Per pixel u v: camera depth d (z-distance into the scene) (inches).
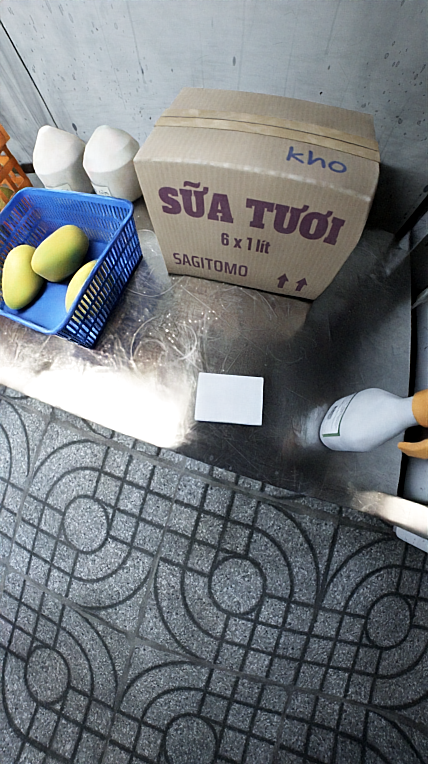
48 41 11.71
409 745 14.41
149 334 14.58
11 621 16.97
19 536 18.75
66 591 17.72
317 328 14.41
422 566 17.40
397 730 14.60
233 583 17.82
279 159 8.00
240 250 12.04
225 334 14.45
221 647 16.63
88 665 16.23
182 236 12.06
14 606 17.29
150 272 15.63
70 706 15.42
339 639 16.42
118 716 15.26
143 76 12.18
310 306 14.76
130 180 15.32
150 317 14.84
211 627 17.04
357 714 14.91
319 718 14.95
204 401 12.34
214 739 14.80
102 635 16.88
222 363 14.04
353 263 15.49
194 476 19.78
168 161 8.23
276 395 13.55
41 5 10.80
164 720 15.18
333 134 8.45
